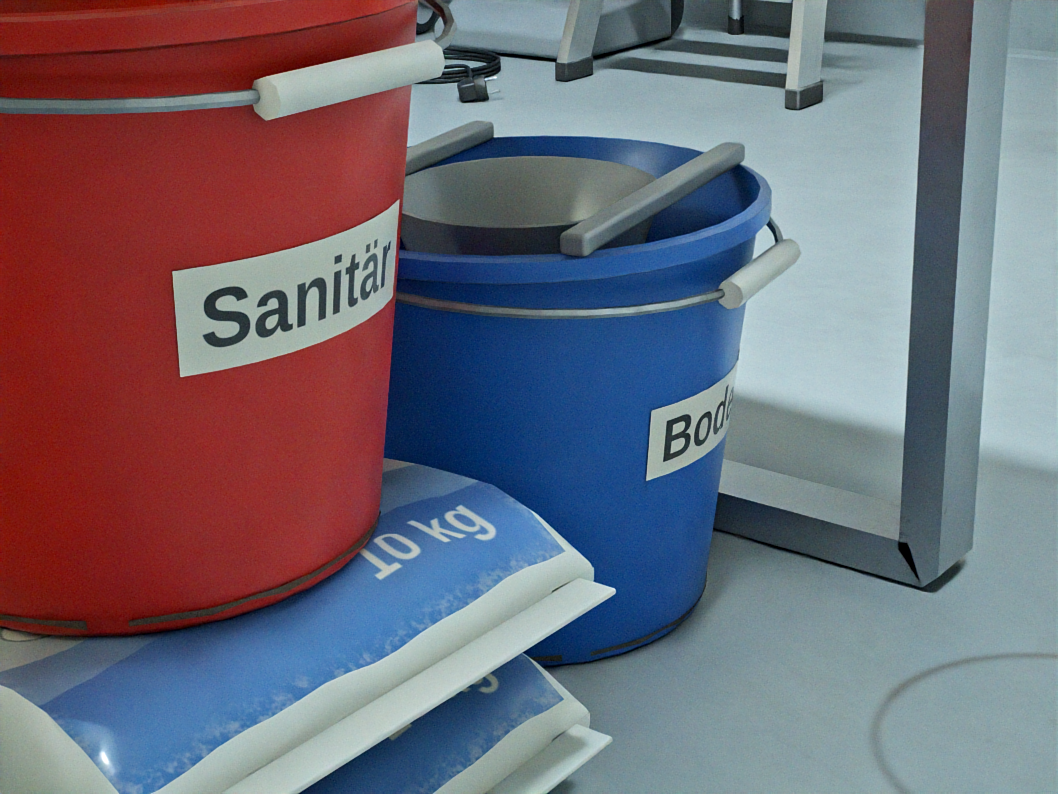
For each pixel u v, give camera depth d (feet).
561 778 2.818
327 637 2.497
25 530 2.351
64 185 2.118
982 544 3.886
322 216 2.305
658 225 3.800
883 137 7.498
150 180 2.140
